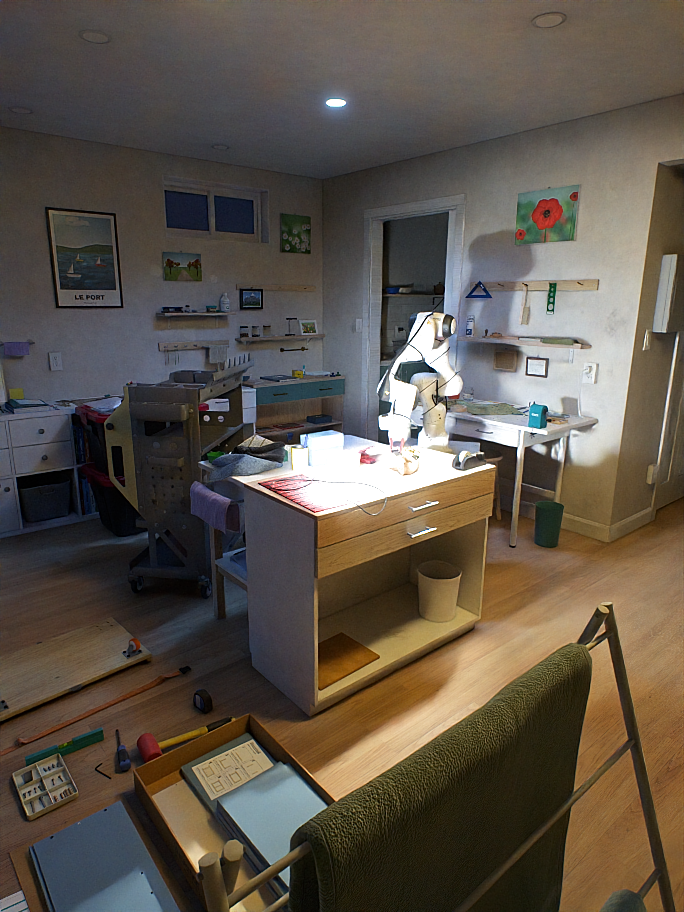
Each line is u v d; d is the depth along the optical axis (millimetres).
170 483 2725
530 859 739
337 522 1890
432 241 6010
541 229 3558
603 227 3295
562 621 2683
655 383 3553
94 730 1934
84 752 1894
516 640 2531
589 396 3514
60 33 2282
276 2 2034
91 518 3885
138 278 4209
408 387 2519
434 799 553
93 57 2507
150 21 2179
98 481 3461
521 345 3811
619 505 3576
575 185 3354
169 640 2517
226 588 2971
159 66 2601
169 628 2608
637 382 3394
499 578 3094
